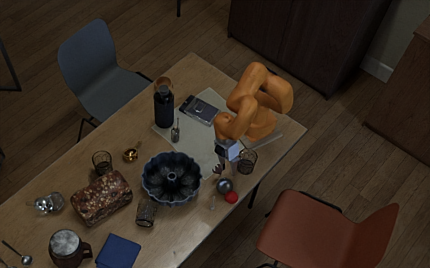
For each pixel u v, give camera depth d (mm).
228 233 2767
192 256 2690
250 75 1705
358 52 3095
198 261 2677
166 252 1929
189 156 2156
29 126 3083
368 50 3312
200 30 3565
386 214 2092
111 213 1997
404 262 2720
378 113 2987
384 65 3296
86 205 1888
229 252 2710
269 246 2259
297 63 3201
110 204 1920
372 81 3381
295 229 2312
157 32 3538
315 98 3285
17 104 3166
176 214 2013
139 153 2155
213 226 1993
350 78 3387
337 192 2928
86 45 2529
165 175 2097
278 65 3406
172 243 1949
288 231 2304
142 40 3493
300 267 2218
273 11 3038
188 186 2075
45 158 2970
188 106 2257
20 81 3263
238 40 3518
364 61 3377
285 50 3196
